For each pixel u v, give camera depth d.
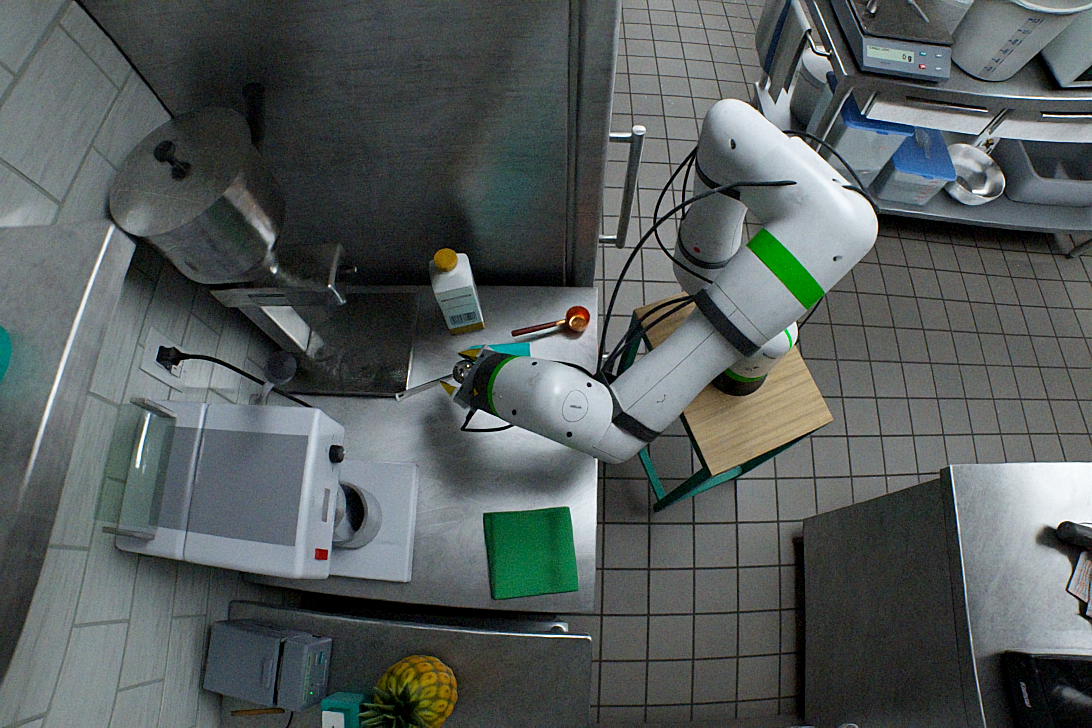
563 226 1.028
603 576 1.778
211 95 0.699
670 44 2.667
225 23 0.586
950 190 1.926
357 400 1.106
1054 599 0.866
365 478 0.999
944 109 1.418
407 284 1.257
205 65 0.646
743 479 1.872
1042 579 0.880
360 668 0.887
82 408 0.335
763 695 1.606
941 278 2.133
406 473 1.001
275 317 0.983
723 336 0.707
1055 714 0.748
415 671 0.761
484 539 1.004
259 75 0.673
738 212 0.840
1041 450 1.842
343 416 1.095
